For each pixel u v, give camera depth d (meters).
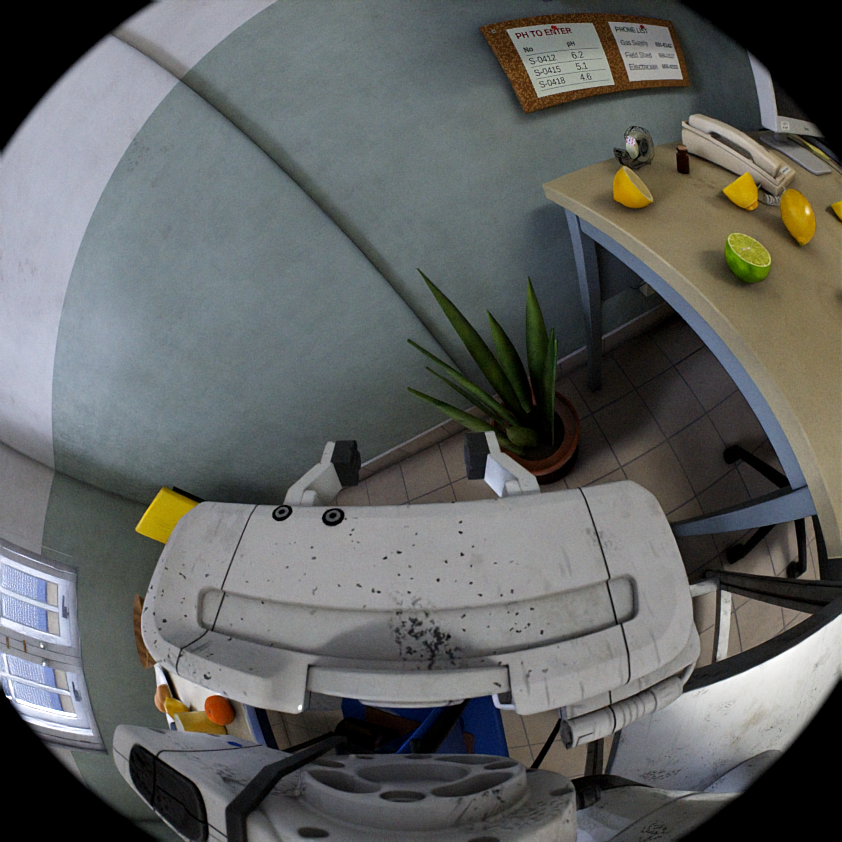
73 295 0.284
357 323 0.626
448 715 0.213
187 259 0.377
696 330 0.251
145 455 0.765
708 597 0.467
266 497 1.246
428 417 1.013
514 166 0.388
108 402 0.534
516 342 0.799
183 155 0.227
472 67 0.222
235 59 0.129
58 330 0.308
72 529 0.614
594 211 0.295
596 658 0.052
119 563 0.774
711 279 0.185
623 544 0.078
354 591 0.076
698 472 0.629
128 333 0.427
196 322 0.488
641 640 0.051
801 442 0.101
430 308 0.640
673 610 0.055
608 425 0.849
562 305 0.710
